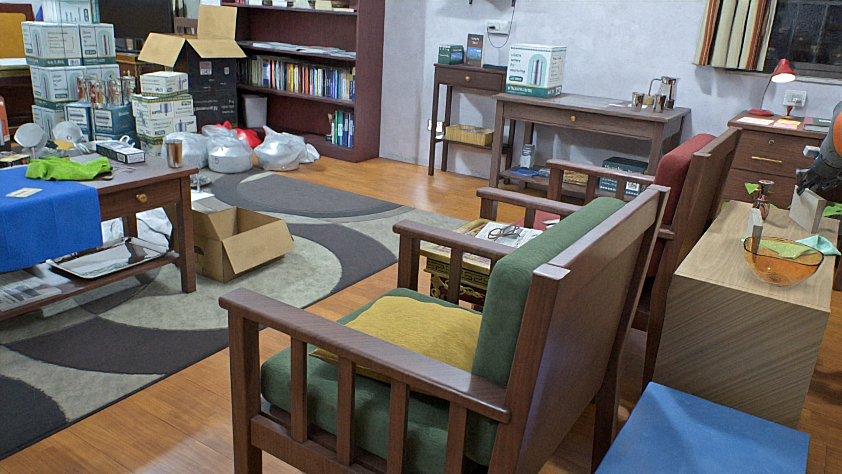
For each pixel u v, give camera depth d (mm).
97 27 5148
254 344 1470
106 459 1809
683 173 2065
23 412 1971
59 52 4941
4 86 5542
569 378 1366
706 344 1579
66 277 2515
